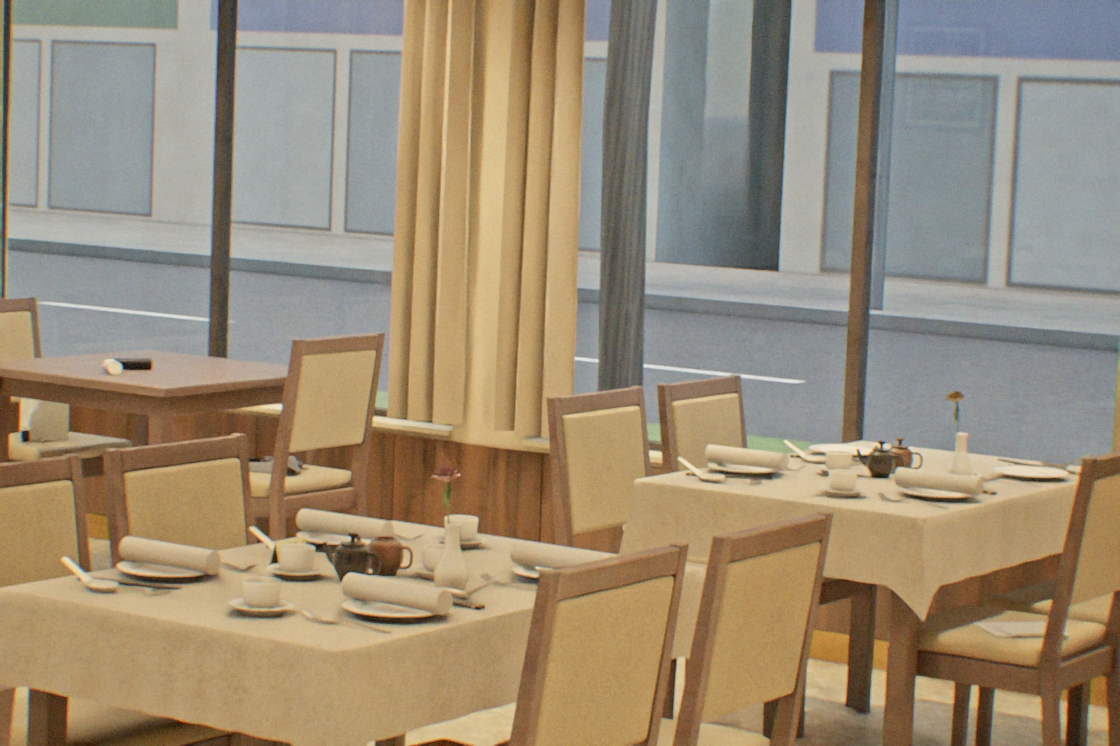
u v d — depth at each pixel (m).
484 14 9.166
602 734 4.850
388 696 4.833
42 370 8.971
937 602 8.356
